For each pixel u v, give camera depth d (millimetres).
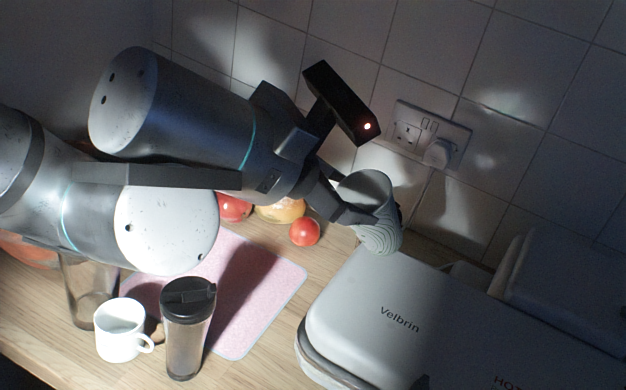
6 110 521
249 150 559
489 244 1102
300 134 570
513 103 952
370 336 722
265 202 618
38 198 541
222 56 1179
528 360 745
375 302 768
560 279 842
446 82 987
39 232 565
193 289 745
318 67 653
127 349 798
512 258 924
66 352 810
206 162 540
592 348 786
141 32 1205
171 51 1235
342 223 660
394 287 797
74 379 782
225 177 547
